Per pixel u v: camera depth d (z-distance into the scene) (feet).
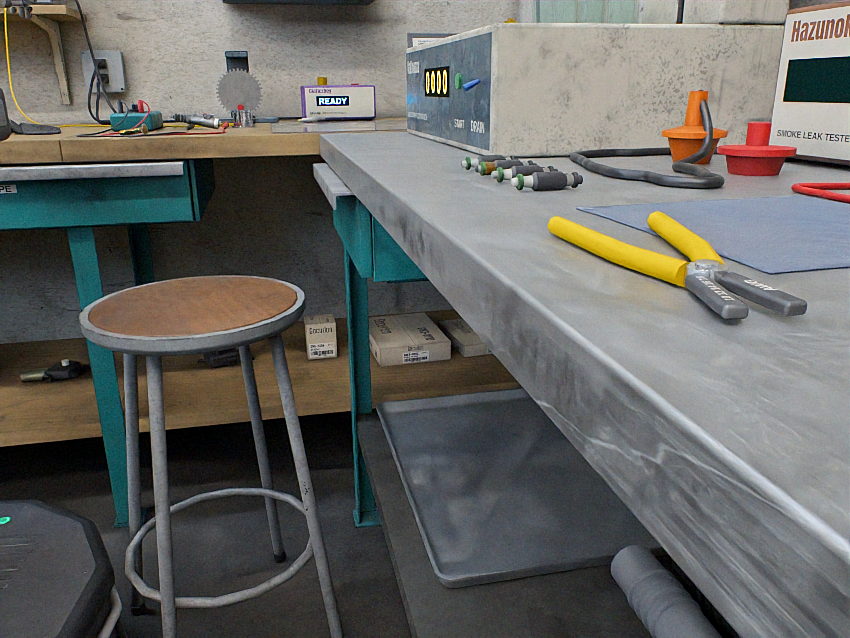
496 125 2.829
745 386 0.690
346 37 6.815
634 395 0.706
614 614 3.248
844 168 2.437
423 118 4.044
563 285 1.047
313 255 7.414
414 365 6.186
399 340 6.281
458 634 3.140
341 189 3.257
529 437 4.867
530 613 3.260
